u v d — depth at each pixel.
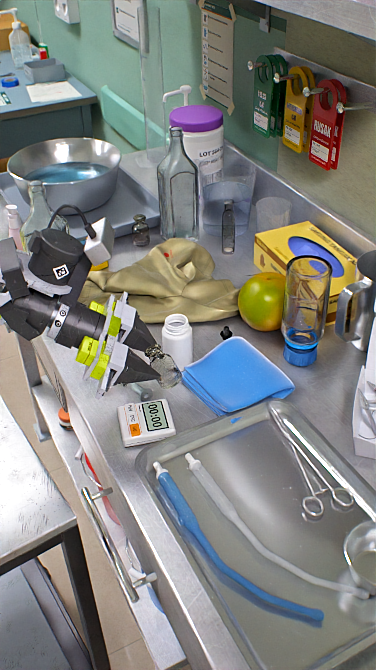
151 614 1.341
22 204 1.469
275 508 0.793
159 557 0.744
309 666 0.641
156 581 0.852
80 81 2.417
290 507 0.794
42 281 0.788
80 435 1.090
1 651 1.188
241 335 1.069
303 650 0.655
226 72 1.427
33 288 0.795
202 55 1.502
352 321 1.024
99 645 1.048
